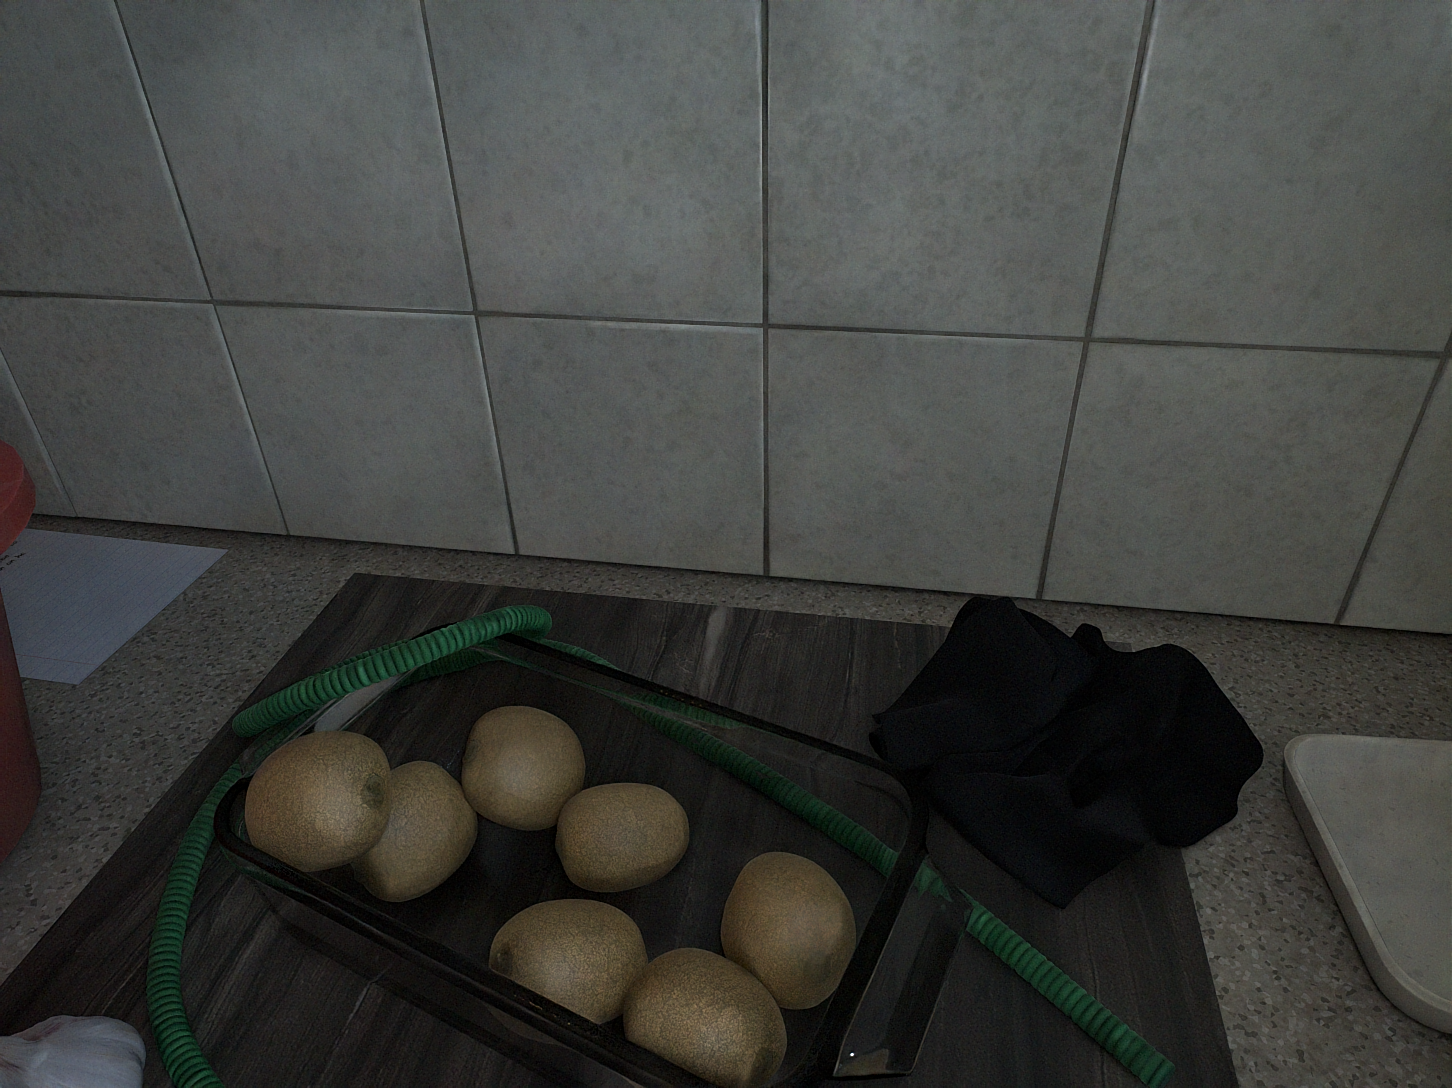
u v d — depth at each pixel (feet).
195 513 2.027
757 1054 0.962
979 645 1.441
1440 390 1.443
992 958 1.188
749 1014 0.973
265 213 1.627
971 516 1.700
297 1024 1.141
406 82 1.469
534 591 1.840
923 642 1.687
